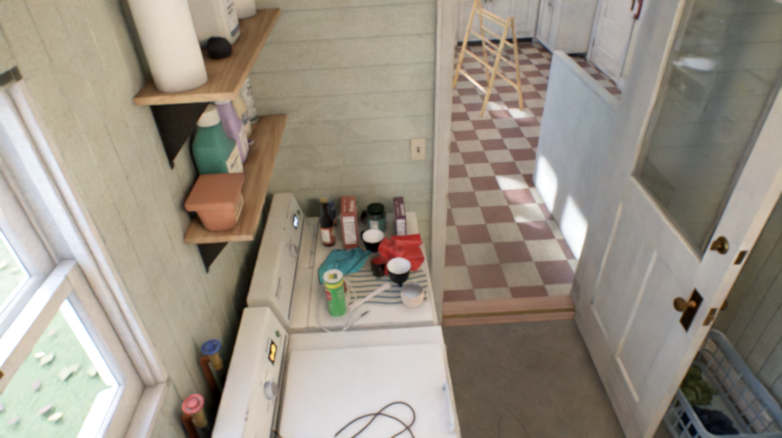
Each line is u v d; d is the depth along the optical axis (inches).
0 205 33.23
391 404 56.97
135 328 43.52
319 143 85.47
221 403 52.81
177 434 50.15
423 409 56.40
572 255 132.23
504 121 201.76
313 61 77.04
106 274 39.67
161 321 48.02
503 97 222.07
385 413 56.24
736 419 91.76
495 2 270.44
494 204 153.68
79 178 36.07
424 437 53.64
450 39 74.99
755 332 89.67
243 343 59.39
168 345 49.27
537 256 132.65
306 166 88.12
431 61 77.47
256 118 78.73
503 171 169.59
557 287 122.74
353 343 65.96
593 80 118.70
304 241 84.70
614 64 228.99
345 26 74.07
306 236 85.83
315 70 78.08
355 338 66.64
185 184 56.09
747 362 92.08
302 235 85.52
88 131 37.56
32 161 32.91
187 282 55.09
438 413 55.89
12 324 33.70
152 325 46.11
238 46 56.24
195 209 52.40
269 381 57.02
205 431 50.75
